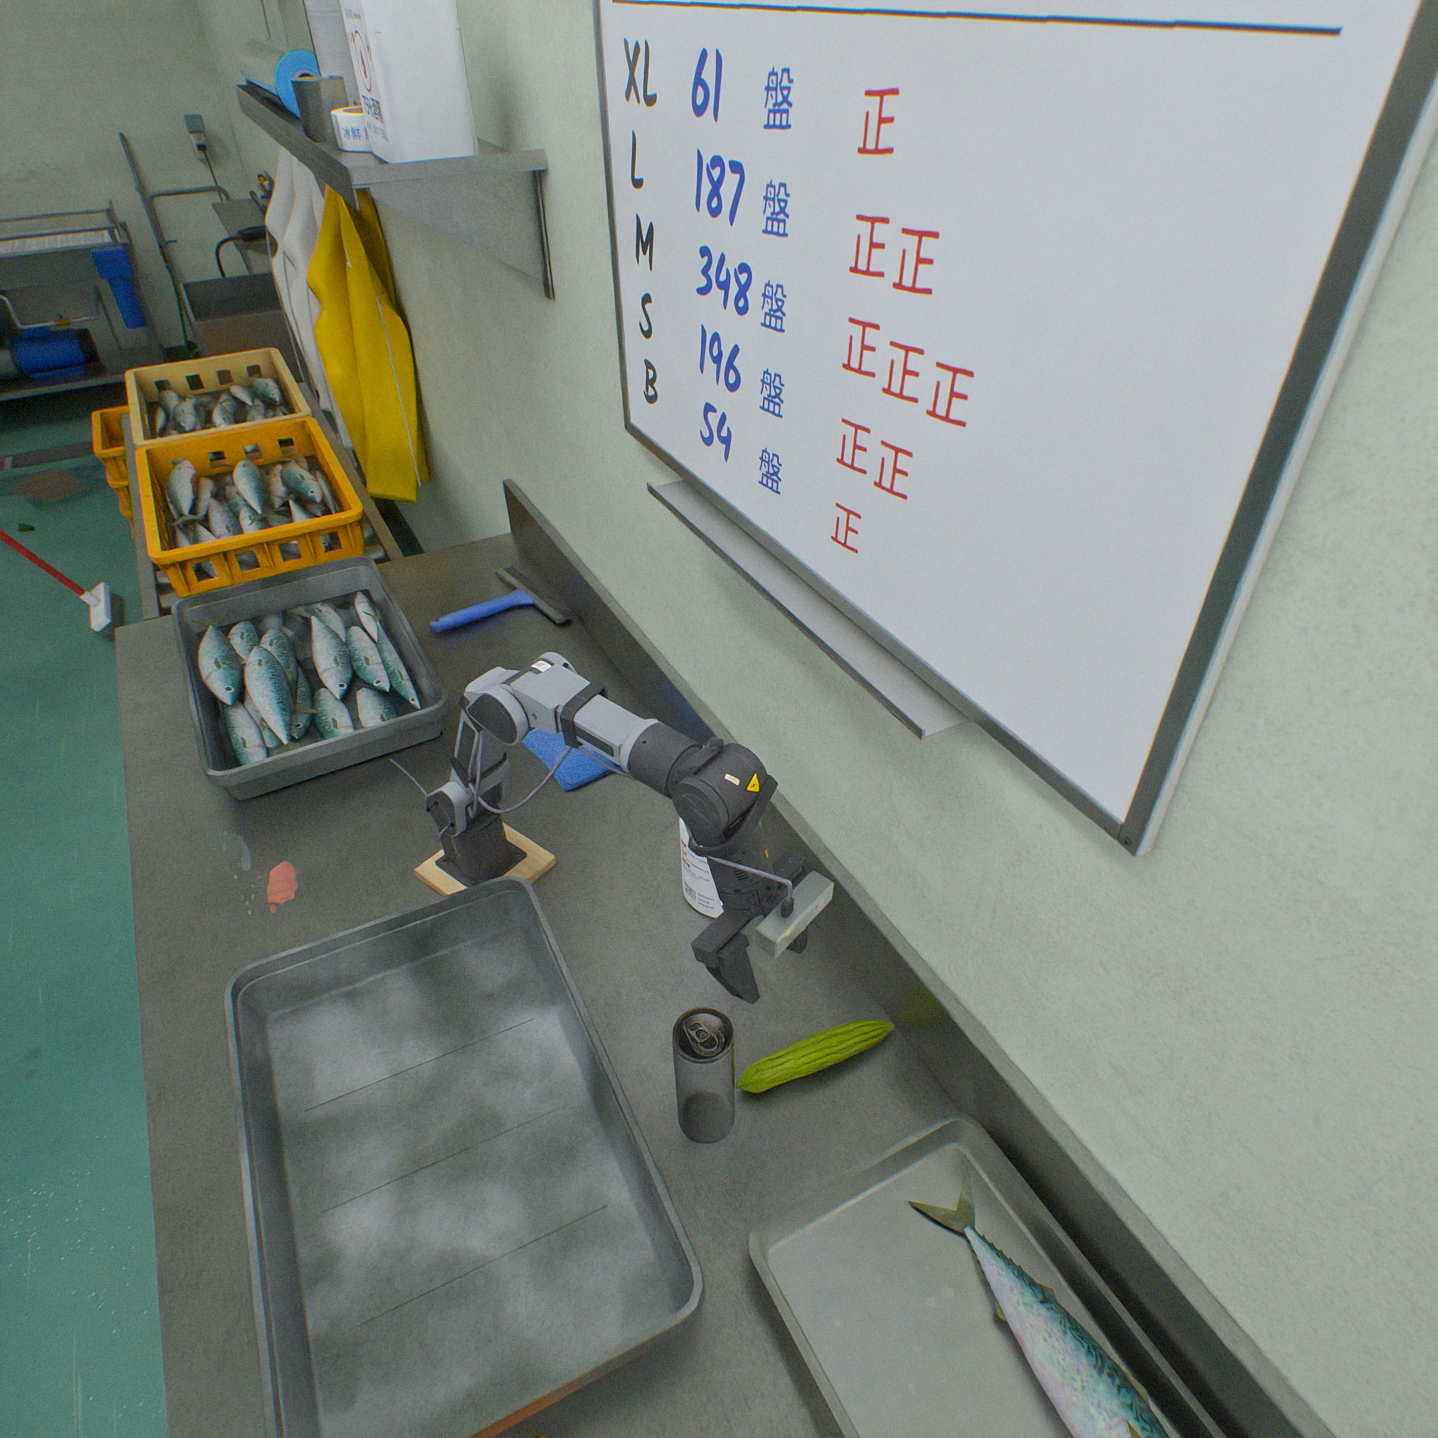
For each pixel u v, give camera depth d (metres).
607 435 1.415
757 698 1.223
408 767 1.469
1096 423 0.588
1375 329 0.448
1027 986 0.877
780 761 1.220
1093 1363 0.801
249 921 1.238
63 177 4.818
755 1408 0.815
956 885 0.933
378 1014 1.124
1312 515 0.503
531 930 1.182
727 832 0.861
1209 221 0.486
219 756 1.454
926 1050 1.049
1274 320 0.472
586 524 1.644
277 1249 0.887
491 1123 1.015
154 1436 1.514
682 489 1.146
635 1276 0.897
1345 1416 0.685
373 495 2.774
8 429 4.823
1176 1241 0.797
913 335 0.714
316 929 1.226
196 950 1.203
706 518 1.086
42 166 4.758
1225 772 0.604
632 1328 0.863
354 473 2.325
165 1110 1.035
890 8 0.633
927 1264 0.899
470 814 1.124
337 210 2.396
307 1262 0.911
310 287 2.491
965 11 0.580
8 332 4.918
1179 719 0.597
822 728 1.086
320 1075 1.063
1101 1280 0.853
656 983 1.154
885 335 0.743
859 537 0.864
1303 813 0.563
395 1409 0.817
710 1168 0.977
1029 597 0.690
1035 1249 0.908
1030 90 0.556
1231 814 0.610
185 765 1.481
